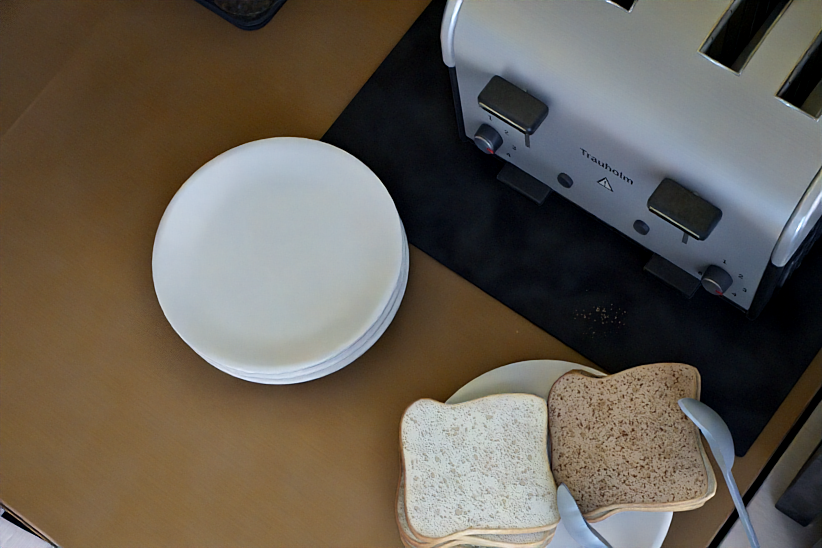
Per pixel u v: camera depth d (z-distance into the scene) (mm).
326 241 843
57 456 862
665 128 701
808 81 730
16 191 913
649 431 751
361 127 895
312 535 832
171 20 934
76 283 891
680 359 833
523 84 741
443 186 879
